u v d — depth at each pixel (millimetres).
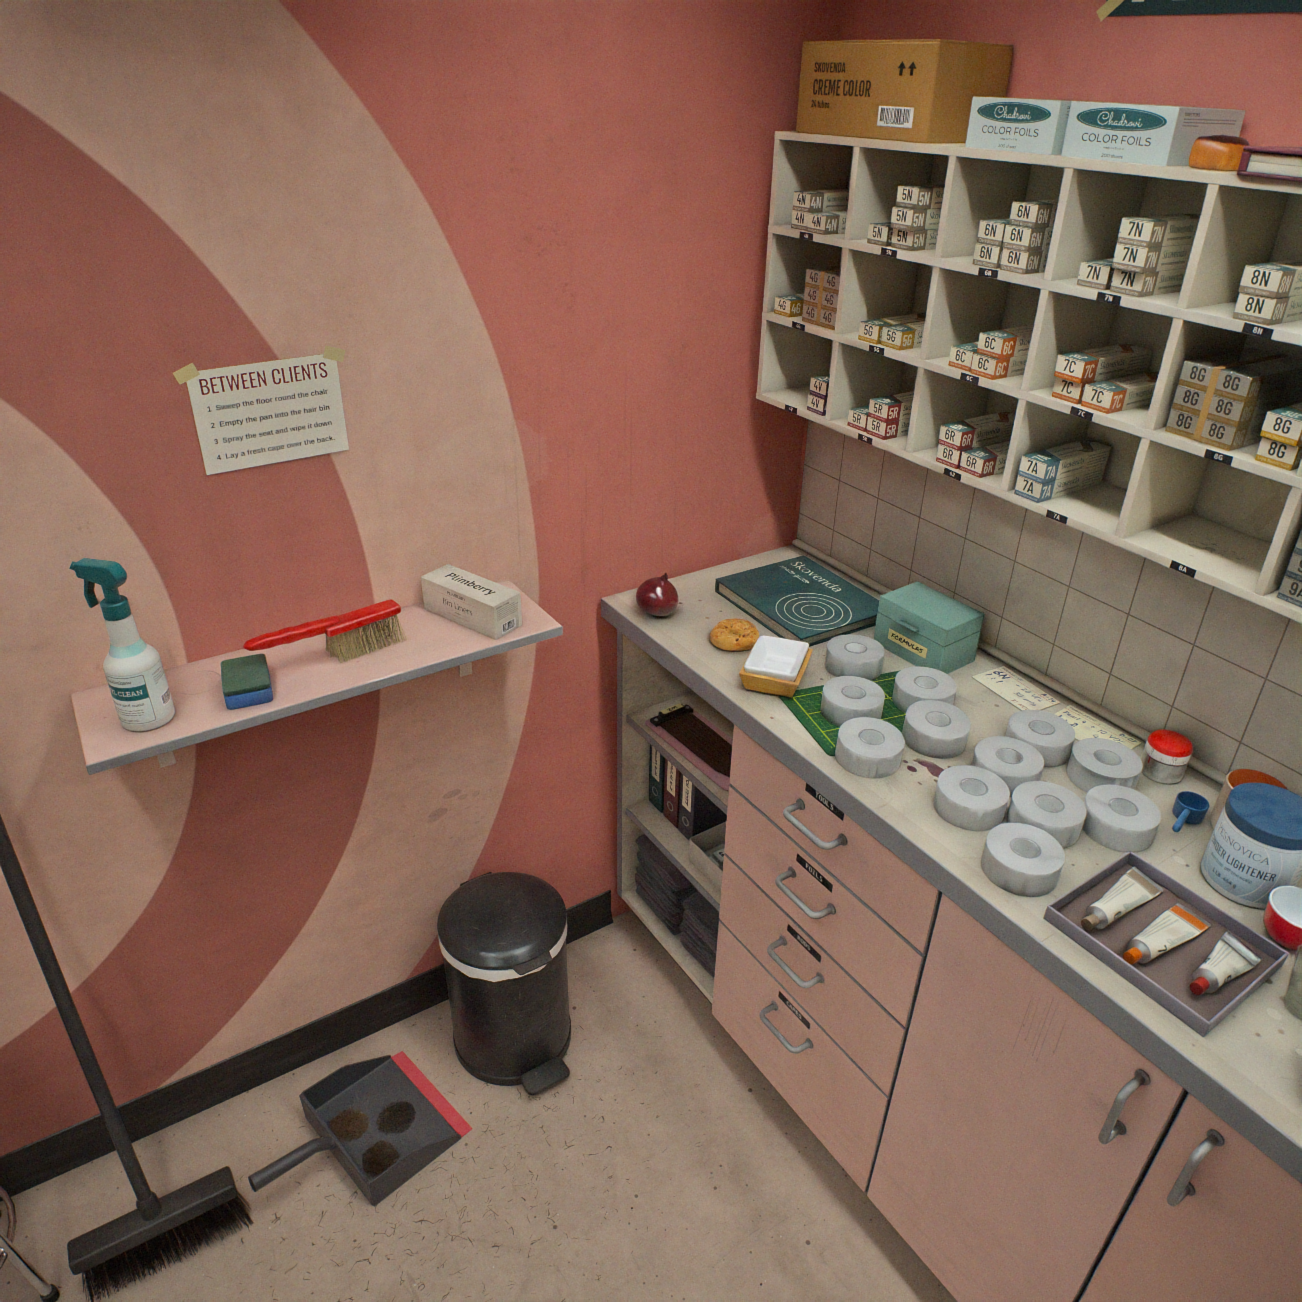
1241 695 1344
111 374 1256
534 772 1996
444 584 1590
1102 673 1530
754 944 1754
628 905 2253
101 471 1301
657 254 1624
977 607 1713
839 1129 1674
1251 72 1127
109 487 1315
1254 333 1050
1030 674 1636
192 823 1612
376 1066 1974
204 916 1706
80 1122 1749
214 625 1485
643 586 1778
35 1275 1531
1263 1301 1008
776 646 1641
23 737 1396
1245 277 1046
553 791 2050
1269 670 1301
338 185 1307
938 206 1424
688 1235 1700
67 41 1077
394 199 1355
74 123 1116
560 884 2193
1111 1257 1189
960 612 1637
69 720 1423
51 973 1411
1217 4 1134
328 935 1883
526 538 1732
